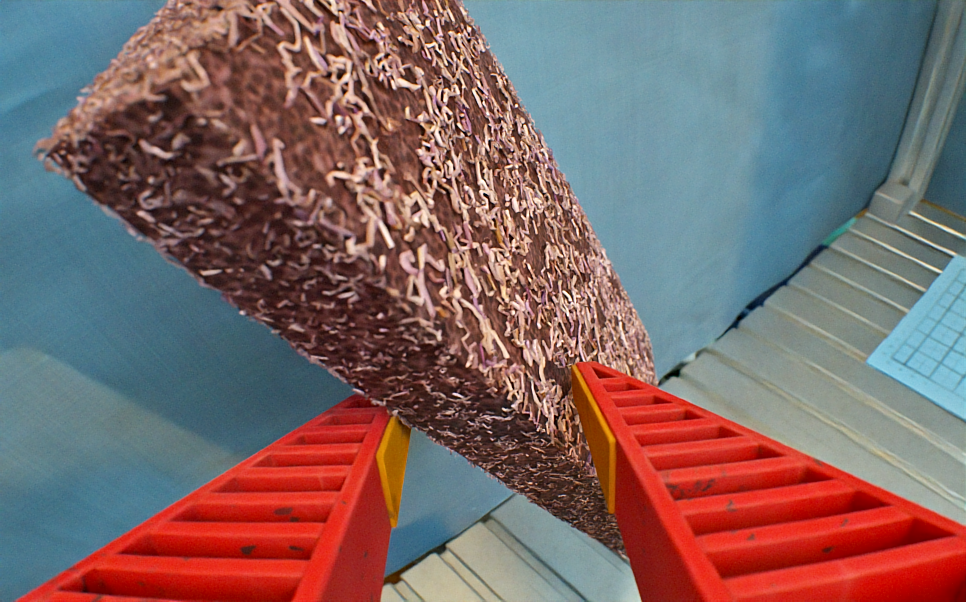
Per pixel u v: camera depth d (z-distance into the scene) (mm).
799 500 73
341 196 76
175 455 243
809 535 64
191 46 58
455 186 111
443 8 139
